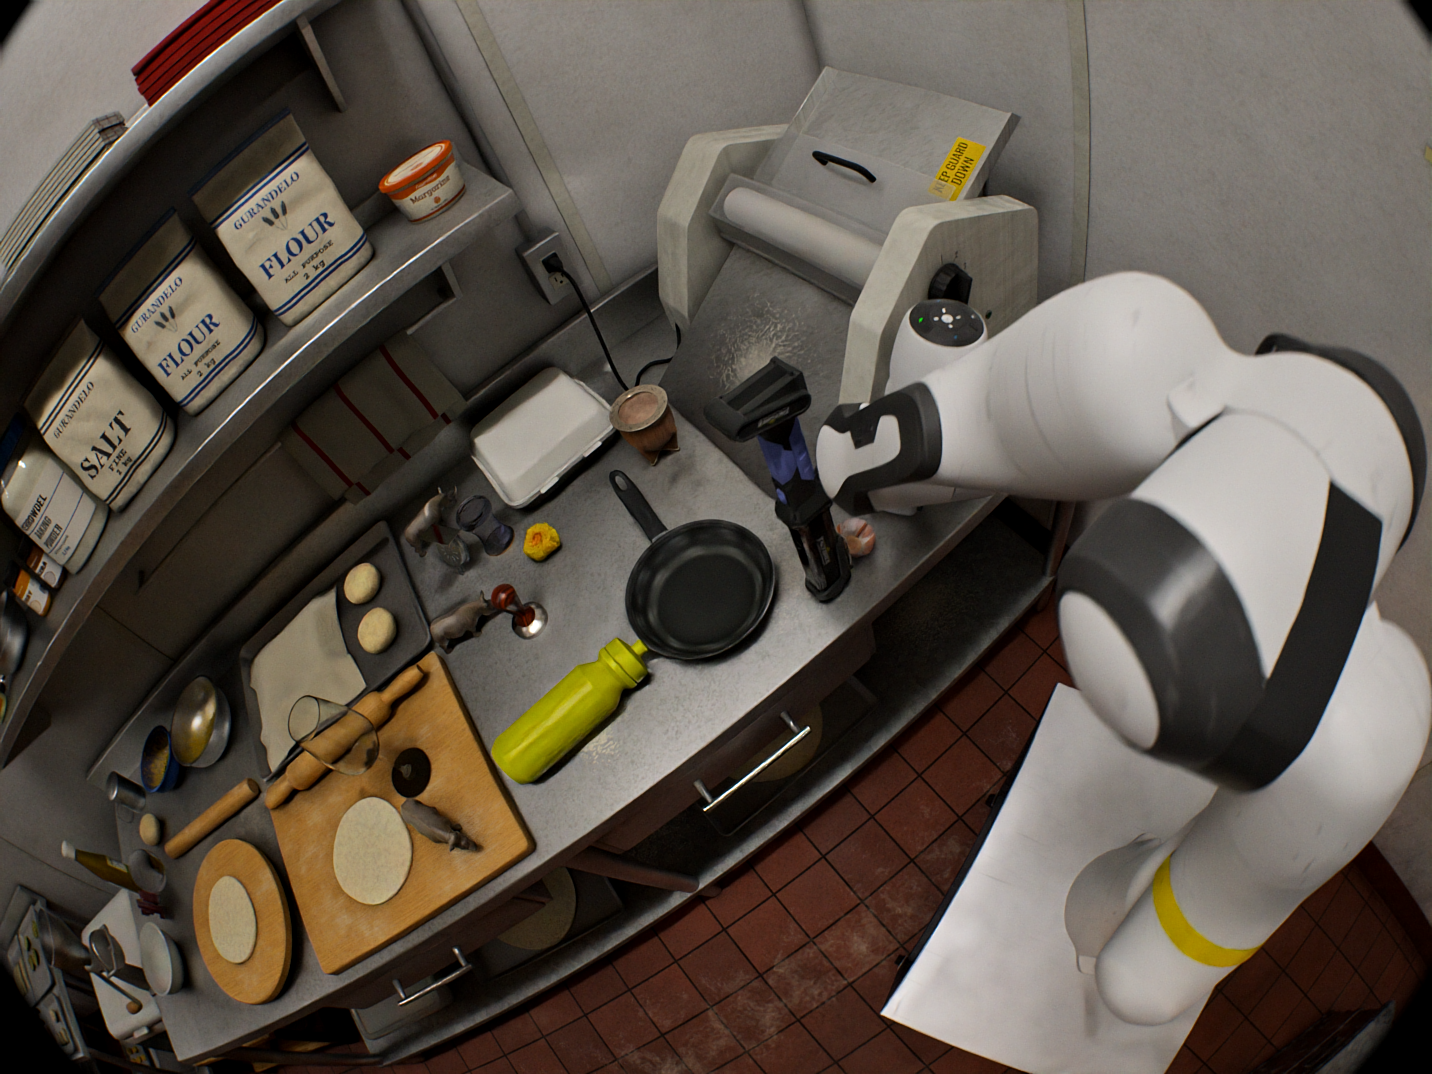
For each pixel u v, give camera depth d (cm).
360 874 75.7
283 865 82.1
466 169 87.4
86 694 89.3
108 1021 68.8
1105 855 61.4
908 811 146.6
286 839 82.3
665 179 115.5
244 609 107.6
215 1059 95.9
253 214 62.4
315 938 71.1
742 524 96.6
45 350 58.9
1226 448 18.9
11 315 42.6
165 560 88.3
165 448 69.4
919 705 142.0
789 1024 122.4
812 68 116.2
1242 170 58.2
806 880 143.5
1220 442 19.4
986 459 36.3
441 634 94.1
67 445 56.5
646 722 83.1
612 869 95.9
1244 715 16.1
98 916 92.3
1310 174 48.1
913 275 72.6
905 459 41.8
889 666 149.4
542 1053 127.9
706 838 137.6
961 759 150.0
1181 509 18.7
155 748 100.7
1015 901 63.1
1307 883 17.3
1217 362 22.3
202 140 62.7
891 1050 111.9
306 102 70.4
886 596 84.4
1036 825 67.7
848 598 85.4
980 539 160.6
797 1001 125.6
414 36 74.0
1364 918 75.4
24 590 59.3
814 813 153.0
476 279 106.3
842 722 145.0
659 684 85.8
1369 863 80.9
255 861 79.8
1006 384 31.3
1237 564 16.5
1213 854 24.5
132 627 93.1
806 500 71.8
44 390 52.0
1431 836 56.3
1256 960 88.9
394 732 89.2
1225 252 69.7
